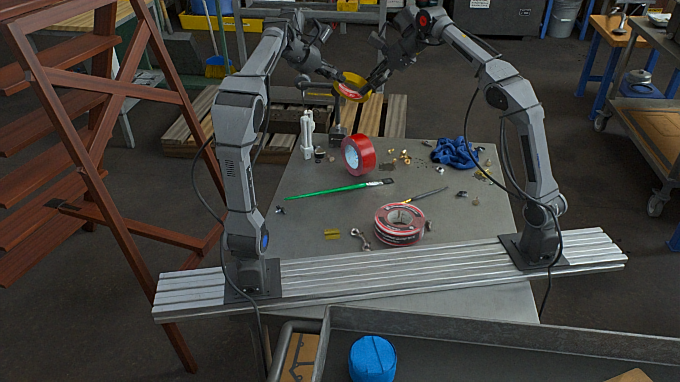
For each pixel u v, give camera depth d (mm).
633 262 2470
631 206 2847
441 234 1321
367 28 5574
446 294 1145
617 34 3422
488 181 1528
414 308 1111
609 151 3350
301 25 1163
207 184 3030
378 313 984
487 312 1102
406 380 930
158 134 3548
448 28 1168
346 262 1174
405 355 975
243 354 2024
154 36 1778
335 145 1691
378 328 1011
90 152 1522
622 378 927
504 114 1086
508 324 955
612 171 3148
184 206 2847
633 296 2286
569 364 960
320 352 904
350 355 916
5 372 1965
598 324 2153
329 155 1635
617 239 2611
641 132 2995
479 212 1400
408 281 1123
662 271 2419
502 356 974
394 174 1560
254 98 901
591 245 1235
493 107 1100
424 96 4083
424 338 1008
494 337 982
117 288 2325
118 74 1647
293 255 1253
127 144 3369
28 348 2056
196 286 1113
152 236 2012
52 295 2292
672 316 2193
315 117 3252
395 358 912
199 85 4244
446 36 1165
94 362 1998
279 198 1455
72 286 2337
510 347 991
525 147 1086
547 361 965
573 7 5081
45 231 2314
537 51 4945
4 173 3128
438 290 1152
